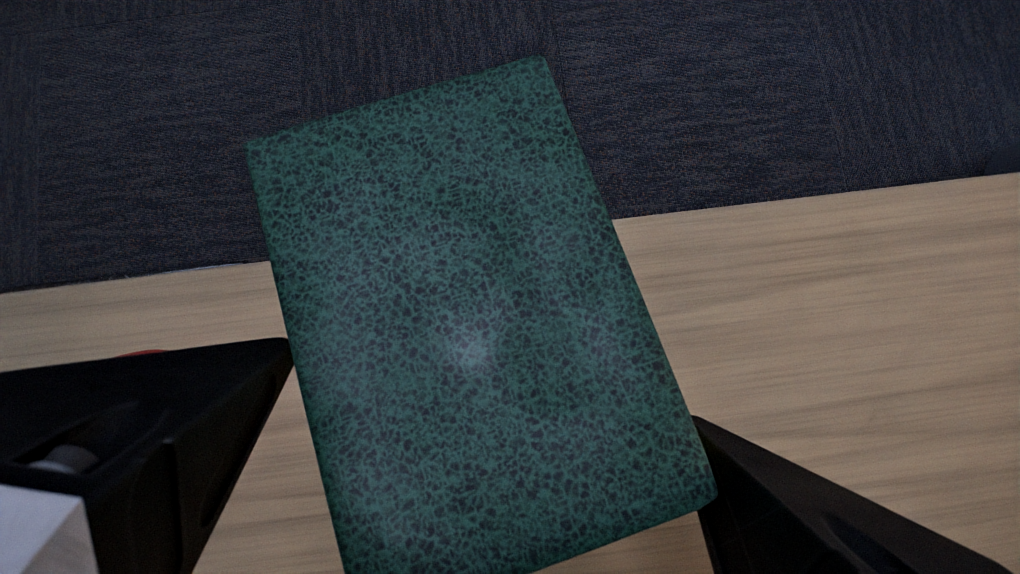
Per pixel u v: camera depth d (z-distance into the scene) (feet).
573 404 0.328
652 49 4.089
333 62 4.052
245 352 0.320
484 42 4.086
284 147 0.371
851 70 4.078
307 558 0.758
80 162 3.918
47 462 0.172
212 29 4.086
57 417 0.203
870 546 0.256
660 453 0.321
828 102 4.037
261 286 0.816
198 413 0.232
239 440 0.294
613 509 0.313
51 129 3.955
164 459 0.208
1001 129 4.017
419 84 4.030
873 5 4.163
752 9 4.148
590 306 0.343
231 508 0.768
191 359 0.290
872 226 0.838
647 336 0.339
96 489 0.167
